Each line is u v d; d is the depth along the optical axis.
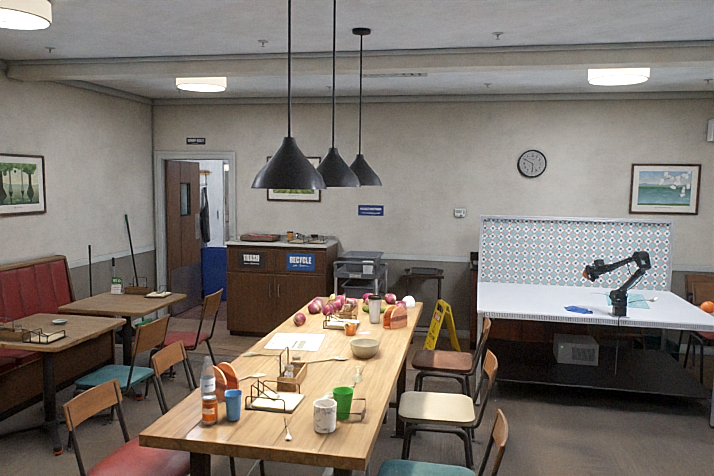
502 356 5.181
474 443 3.962
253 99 6.745
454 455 3.785
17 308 4.788
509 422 4.315
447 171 6.428
